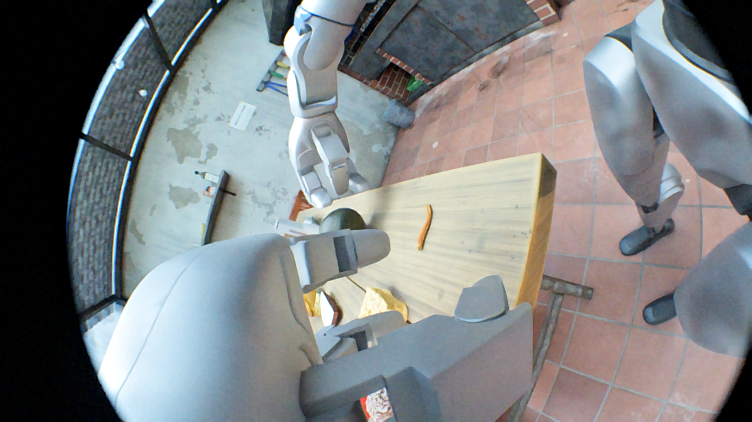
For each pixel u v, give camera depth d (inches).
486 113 52.14
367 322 5.12
